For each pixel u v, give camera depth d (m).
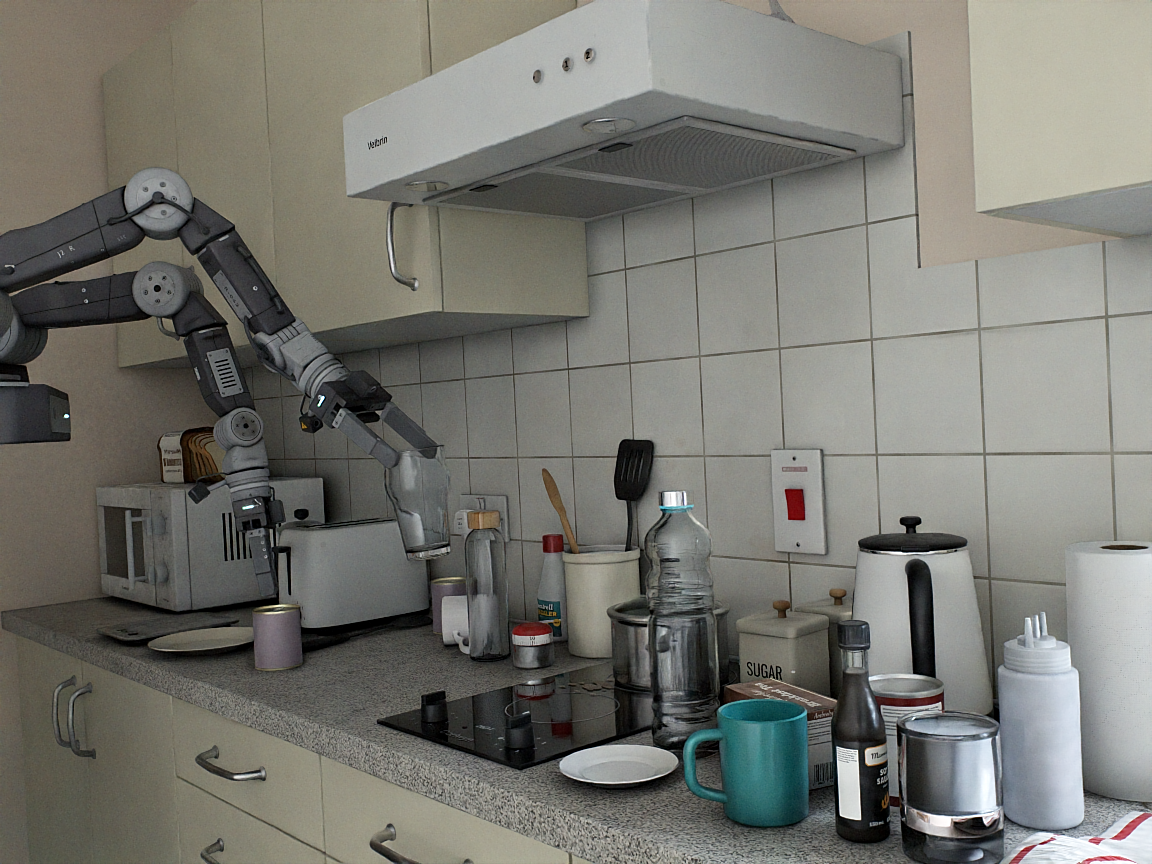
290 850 1.547
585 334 1.893
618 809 1.061
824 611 1.417
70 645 2.149
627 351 1.819
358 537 2.061
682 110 1.201
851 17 1.483
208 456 2.456
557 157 1.380
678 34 1.147
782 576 1.604
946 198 1.393
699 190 1.620
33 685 2.428
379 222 1.777
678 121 1.228
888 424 1.461
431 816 1.277
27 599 2.549
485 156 1.367
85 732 2.183
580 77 1.195
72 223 1.501
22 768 2.535
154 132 2.438
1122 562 1.014
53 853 2.378
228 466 1.788
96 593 2.649
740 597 1.664
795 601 1.588
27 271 1.480
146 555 2.393
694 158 1.404
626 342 1.819
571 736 1.289
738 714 1.061
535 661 1.669
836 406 1.521
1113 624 1.020
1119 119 0.924
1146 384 1.218
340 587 2.032
